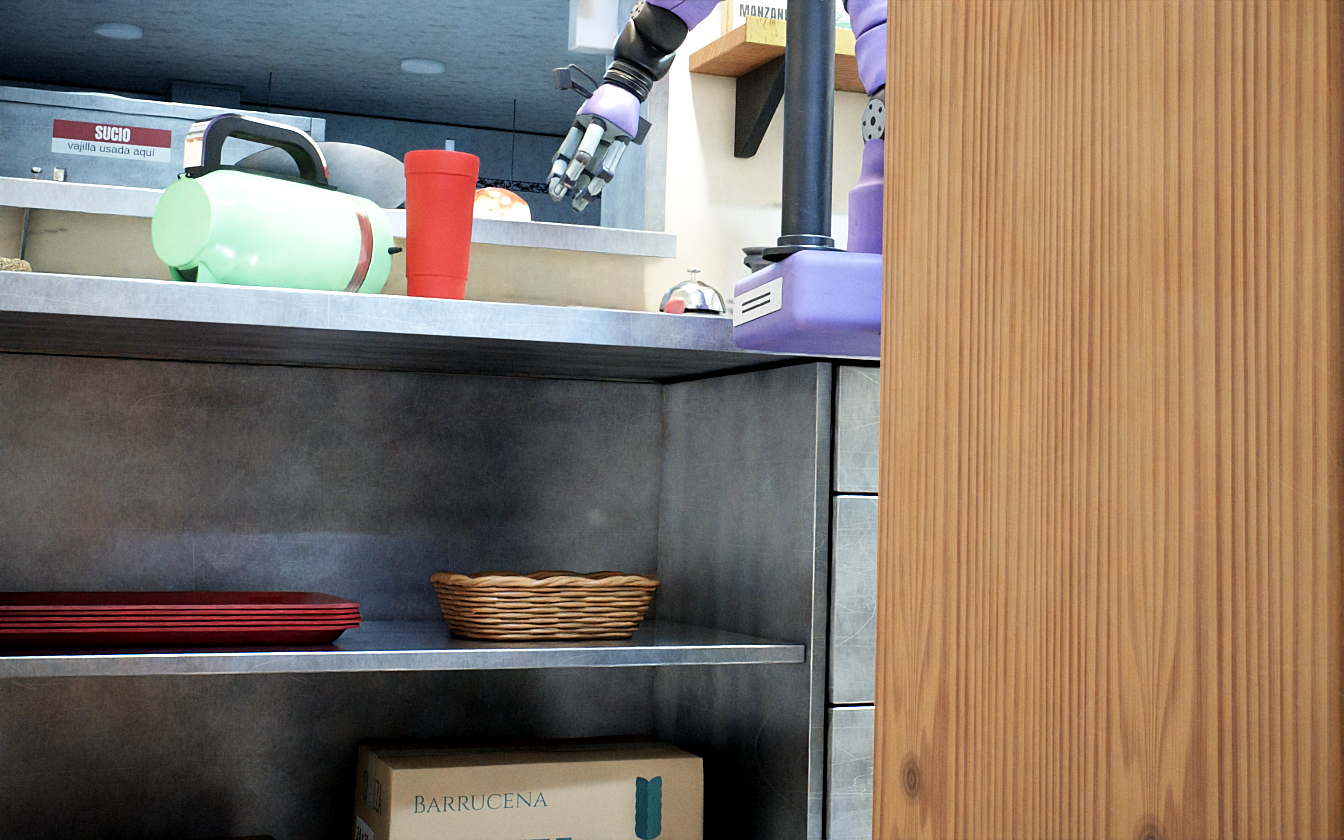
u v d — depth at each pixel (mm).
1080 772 782
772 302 1982
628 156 2948
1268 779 673
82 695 2451
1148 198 765
